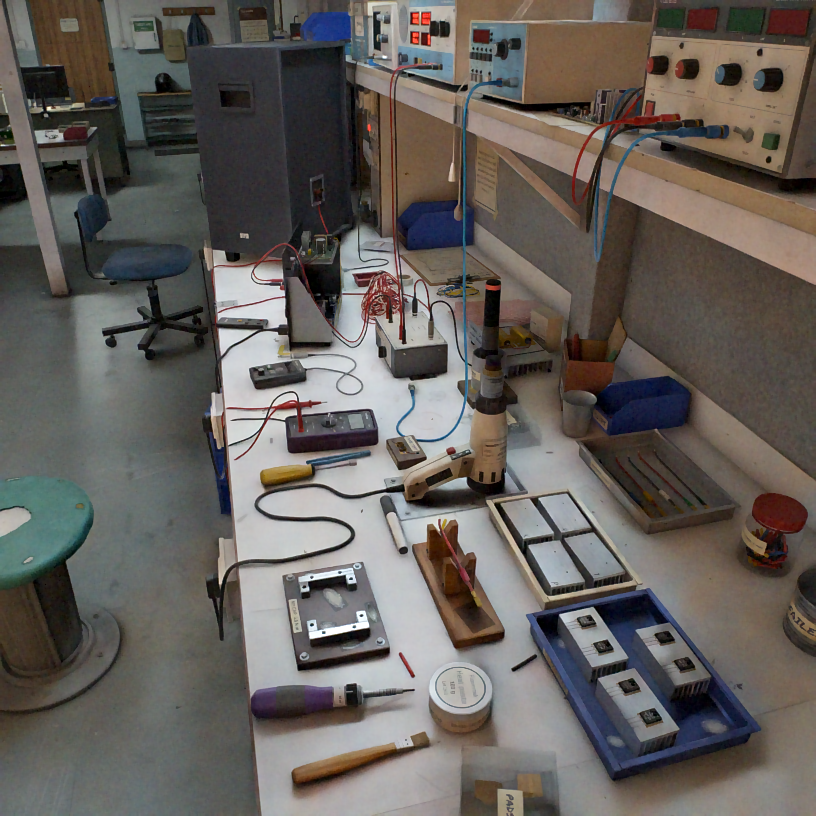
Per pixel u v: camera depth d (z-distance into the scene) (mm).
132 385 3372
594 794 741
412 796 742
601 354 1489
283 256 1615
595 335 1617
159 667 1918
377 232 2608
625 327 1597
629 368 1594
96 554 2321
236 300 2015
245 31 7763
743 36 632
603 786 749
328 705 825
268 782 756
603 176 902
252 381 1564
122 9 8669
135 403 3217
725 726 805
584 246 1569
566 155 990
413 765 773
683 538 1104
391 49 1795
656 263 1448
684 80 724
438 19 1428
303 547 1093
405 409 1466
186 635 2018
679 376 1414
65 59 8773
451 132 2440
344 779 759
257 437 1302
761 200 634
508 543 1077
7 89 3836
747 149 647
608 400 1417
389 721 823
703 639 925
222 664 1928
